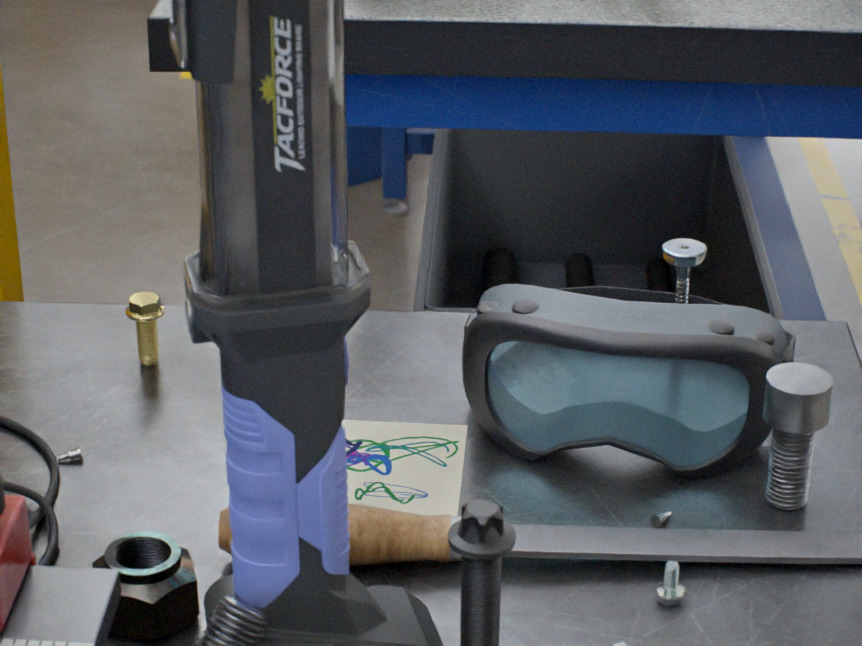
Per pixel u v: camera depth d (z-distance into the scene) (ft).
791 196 10.504
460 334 3.203
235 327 1.986
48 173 10.779
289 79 1.901
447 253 8.305
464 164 8.119
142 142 11.234
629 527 2.650
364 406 2.971
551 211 8.202
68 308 3.288
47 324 3.230
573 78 3.836
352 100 3.998
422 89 3.980
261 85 1.896
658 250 8.264
